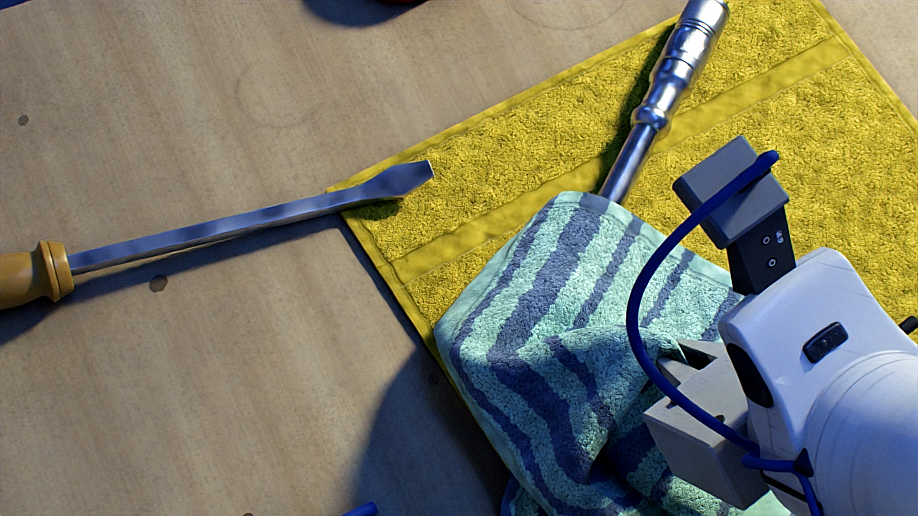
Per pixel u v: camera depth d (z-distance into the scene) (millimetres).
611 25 1387
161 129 1351
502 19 1389
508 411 1208
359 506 1236
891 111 1354
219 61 1374
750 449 1036
